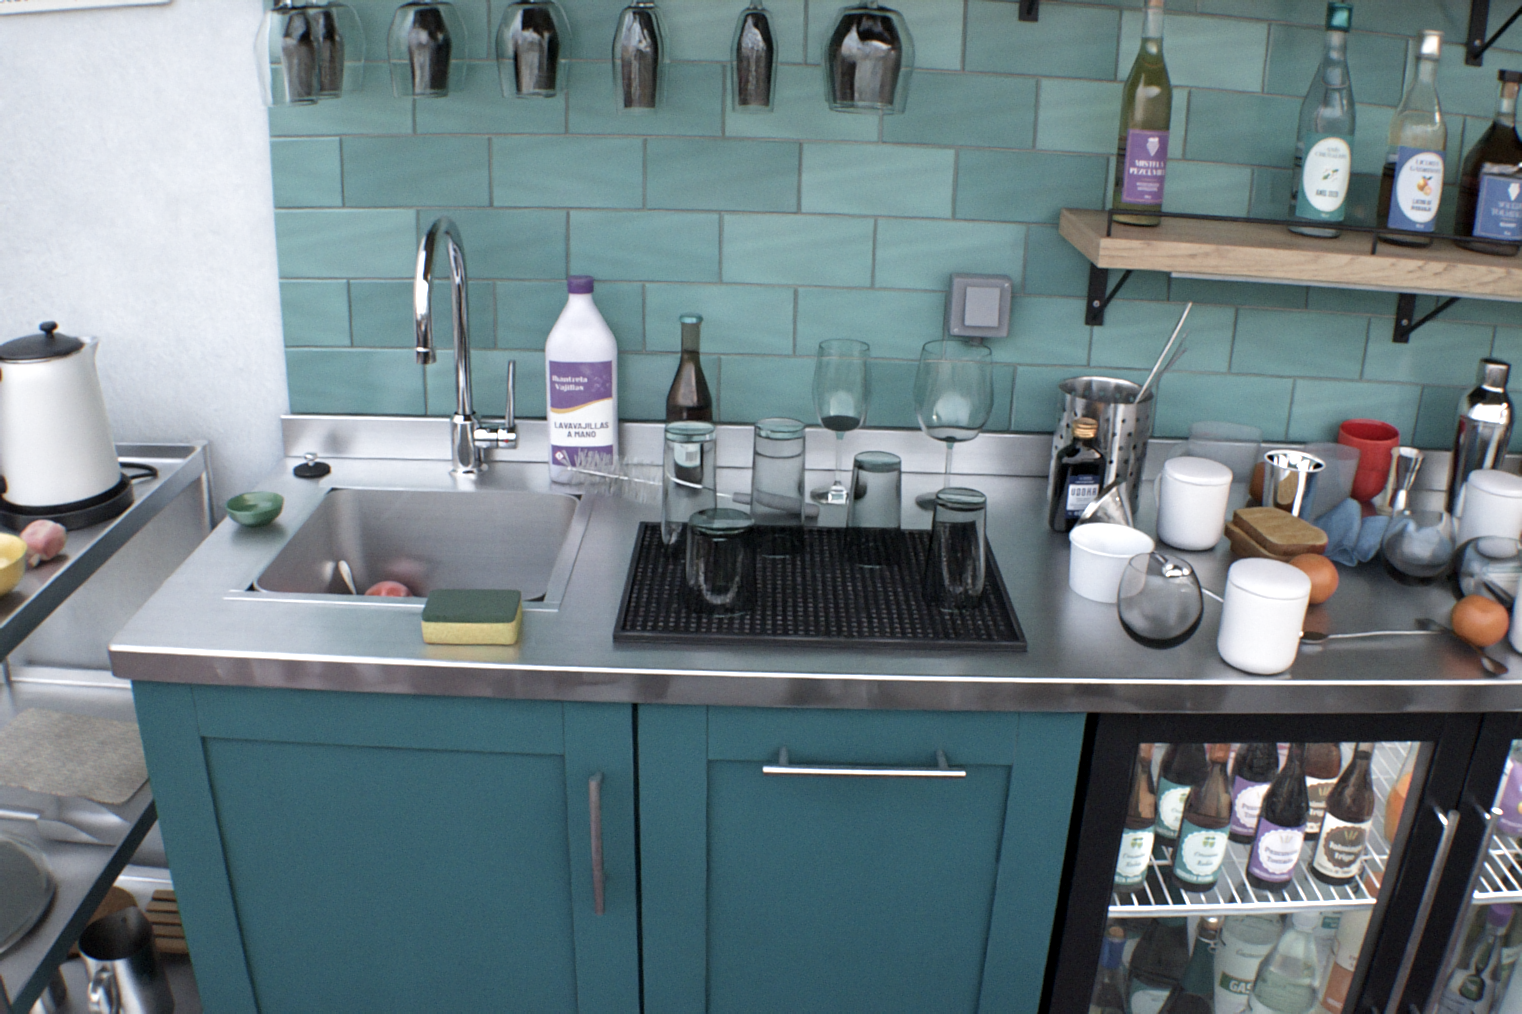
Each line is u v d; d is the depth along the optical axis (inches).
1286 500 63.96
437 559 68.71
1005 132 65.90
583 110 65.42
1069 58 64.50
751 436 71.48
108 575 75.35
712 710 52.57
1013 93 65.17
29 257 68.14
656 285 68.81
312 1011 59.06
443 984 58.30
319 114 65.25
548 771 53.98
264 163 66.58
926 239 67.97
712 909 56.63
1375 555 62.81
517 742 53.11
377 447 71.58
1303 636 54.72
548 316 69.36
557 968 57.89
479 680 51.10
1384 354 70.19
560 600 56.01
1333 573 57.25
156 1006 68.65
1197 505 62.15
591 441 68.14
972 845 55.45
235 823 55.06
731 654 52.29
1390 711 52.00
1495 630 53.04
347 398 70.94
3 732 69.93
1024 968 57.64
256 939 57.47
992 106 65.42
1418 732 54.38
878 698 51.45
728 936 57.19
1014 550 62.81
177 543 74.59
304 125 65.45
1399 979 57.57
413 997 58.63
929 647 53.10
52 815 61.77
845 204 67.29
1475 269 59.34
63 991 70.16
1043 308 69.31
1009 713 52.70
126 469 69.25
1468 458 67.22
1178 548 63.65
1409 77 64.56
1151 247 59.11
